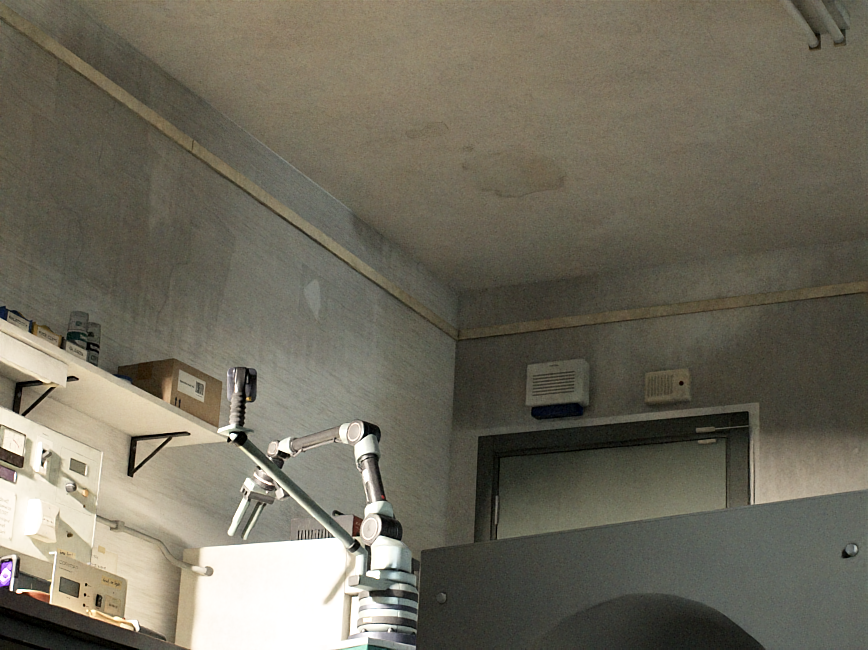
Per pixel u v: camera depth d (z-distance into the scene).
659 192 6.322
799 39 5.302
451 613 2.978
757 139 5.911
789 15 5.179
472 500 6.951
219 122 5.891
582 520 6.731
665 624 2.763
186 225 5.665
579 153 6.068
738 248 6.742
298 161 6.226
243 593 5.247
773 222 6.510
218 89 5.763
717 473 6.563
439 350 7.070
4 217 4.917
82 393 4.944
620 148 6.019
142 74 5.547
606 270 6.998
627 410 6.792
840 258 6.617
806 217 6.457
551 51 5.439
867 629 2.531
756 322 6.680
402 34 5.386
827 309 6.578
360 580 4.292
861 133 5.836
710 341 6.735
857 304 6.535
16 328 4.530
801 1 5.013
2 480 4.529
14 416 4.594
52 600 4.020
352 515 5.531
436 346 7.051
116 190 5.369
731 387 6.643
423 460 6.856
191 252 5.672
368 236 6.675
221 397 5.729
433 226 6.686
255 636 5.186
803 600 2.603
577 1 5.165
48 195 5.091
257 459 4.213
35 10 5.128
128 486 5.264
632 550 2.802
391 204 6.521
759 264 6.746
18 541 4.555
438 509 6.918
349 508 6.342
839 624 2.559
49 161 5.111
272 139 6.078
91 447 4.849
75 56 5.239
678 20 5.235
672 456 6.658
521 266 7.001
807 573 2.611
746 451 6.525
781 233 6.597
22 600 3.724
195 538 5.524
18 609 3.710
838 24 5.118
